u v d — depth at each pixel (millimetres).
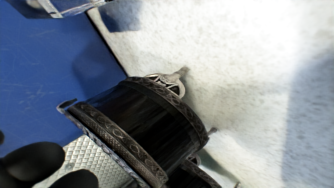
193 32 110
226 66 112
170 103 116
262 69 98
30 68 157
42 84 165
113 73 207
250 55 96
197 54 121
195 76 139
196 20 103
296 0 69
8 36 145
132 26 146
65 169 657
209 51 112
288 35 78
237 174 221
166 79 127
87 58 185
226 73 116
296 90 94
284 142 127
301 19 72
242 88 116
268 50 88
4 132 157
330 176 124
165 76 130
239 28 90
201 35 108
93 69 191
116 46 188
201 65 126
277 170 158
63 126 185
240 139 161
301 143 118
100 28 183
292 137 119
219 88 131
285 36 79
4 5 142
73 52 175
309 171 133
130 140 99
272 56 89
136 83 129
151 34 137
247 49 95
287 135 121
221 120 159
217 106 148
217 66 117
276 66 91
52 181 640
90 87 194
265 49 89
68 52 172
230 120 150
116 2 137
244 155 177
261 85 105
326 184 132
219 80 125
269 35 83
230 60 107
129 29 151
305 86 89
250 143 155
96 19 175
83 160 689
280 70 92
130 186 787
